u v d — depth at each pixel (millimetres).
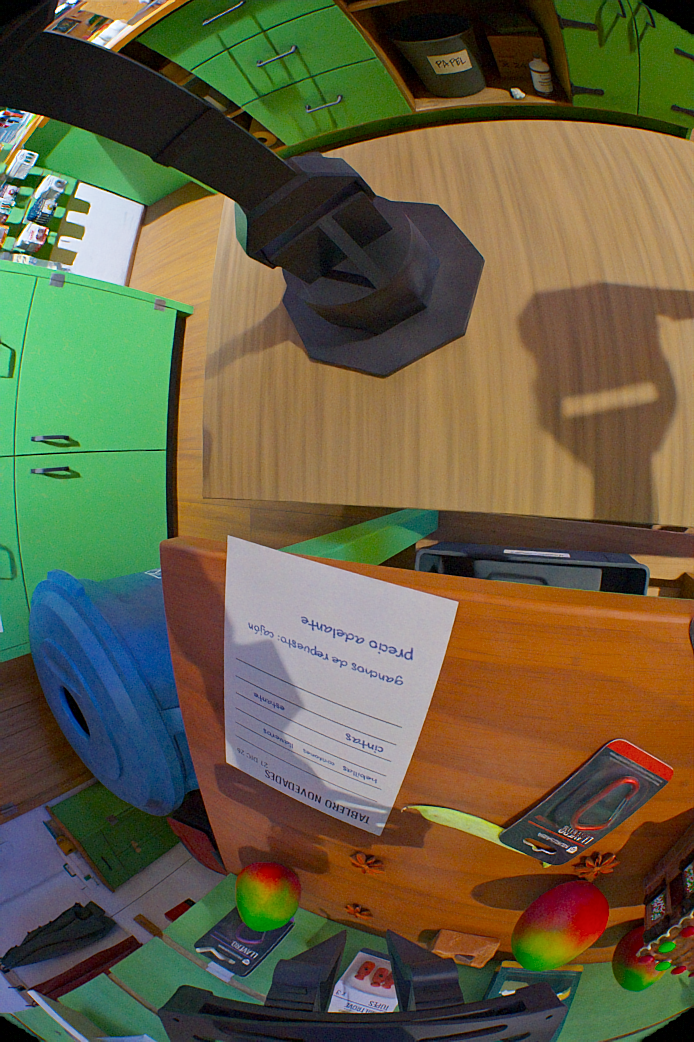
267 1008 56
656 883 121
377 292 285
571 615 172
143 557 1281
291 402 422
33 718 1242
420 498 373
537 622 180
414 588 210
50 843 1125
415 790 222
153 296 1139
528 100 558
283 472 437
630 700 157
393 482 383
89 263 1279
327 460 411
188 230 1306
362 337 367
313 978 77
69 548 1010
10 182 721
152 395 1235
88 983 109
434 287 327
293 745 262
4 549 806
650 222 216
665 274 225
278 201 195
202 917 274
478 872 207
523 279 296
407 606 210
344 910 281
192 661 298
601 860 159
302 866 291
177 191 1326
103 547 1127
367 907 265
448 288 322
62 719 711
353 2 274
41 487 906
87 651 571
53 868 1075
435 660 207
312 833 273
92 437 1047
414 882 234
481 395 334
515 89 542
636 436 274
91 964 565
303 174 180
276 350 422
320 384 404
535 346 304
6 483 799
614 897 151
